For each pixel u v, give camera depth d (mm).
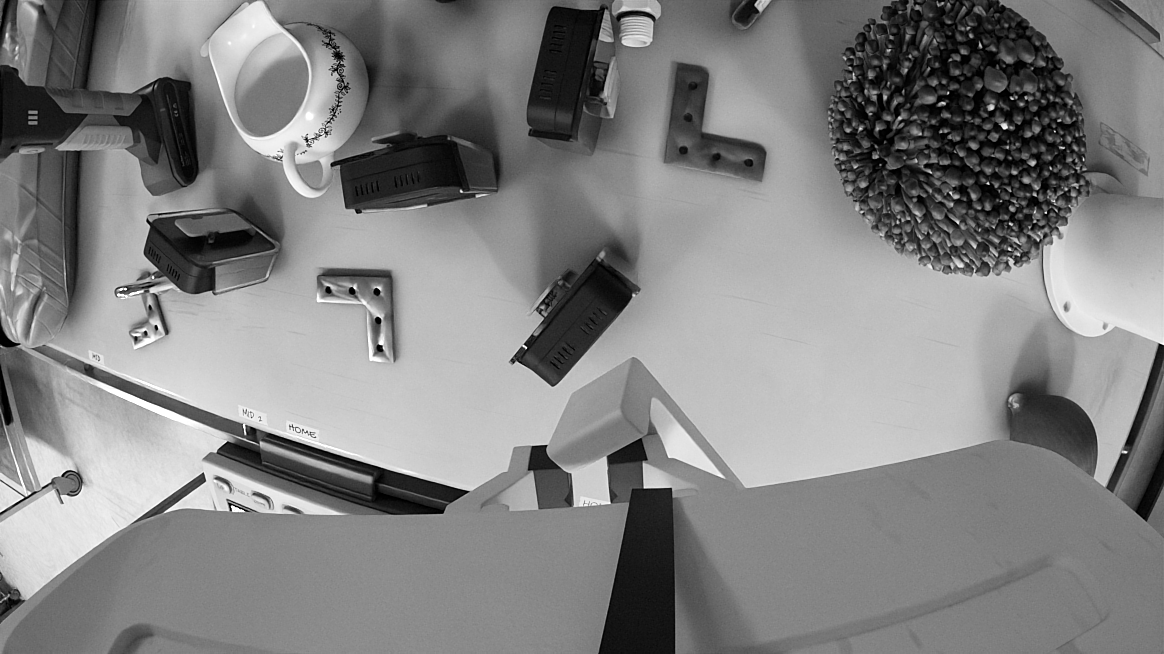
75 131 228
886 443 321
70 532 1879
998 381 294
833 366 313
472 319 342
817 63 264
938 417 309
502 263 329
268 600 65
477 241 327
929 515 67
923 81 162
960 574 53
